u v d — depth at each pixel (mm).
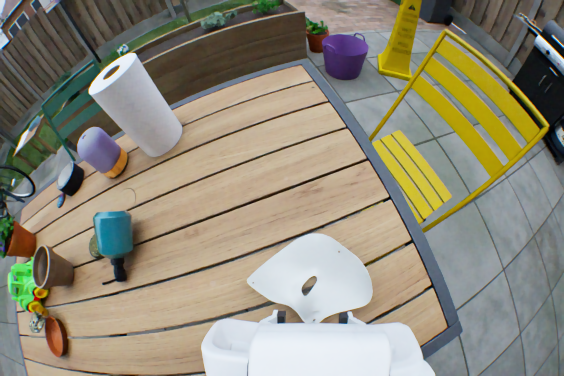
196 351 300
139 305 340
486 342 690
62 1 1334
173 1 2573
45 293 337
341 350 72
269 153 460
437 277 312
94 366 272
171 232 410
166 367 286
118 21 2407
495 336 687
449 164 1182
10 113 2134
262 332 84
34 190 1519
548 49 655
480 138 449
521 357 547
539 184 1006
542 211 915
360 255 349
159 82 1393
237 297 340
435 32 1987
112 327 319
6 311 896
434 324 277
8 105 1985
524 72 1084
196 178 447
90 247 380
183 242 389
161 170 469
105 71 317
